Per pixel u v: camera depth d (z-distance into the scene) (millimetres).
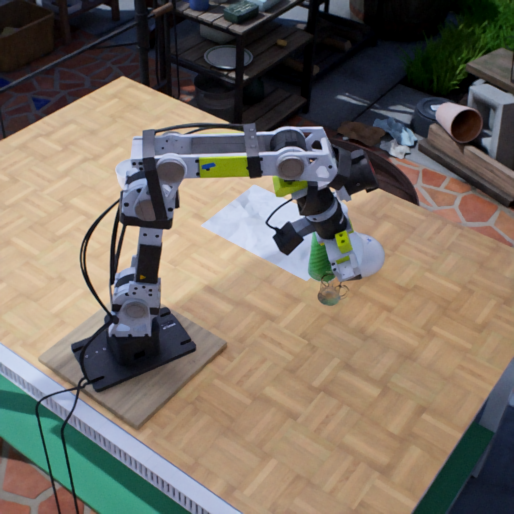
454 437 1402
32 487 2165
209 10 3090
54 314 1591
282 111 3559
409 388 1482
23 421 2045
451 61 3968
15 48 3849
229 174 1207
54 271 1687
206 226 1821
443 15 4326
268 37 3404
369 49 4235
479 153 3277
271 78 3953
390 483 1326
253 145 1202
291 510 1280
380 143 3540
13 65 3893
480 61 3686
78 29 4283
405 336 1583
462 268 1745
